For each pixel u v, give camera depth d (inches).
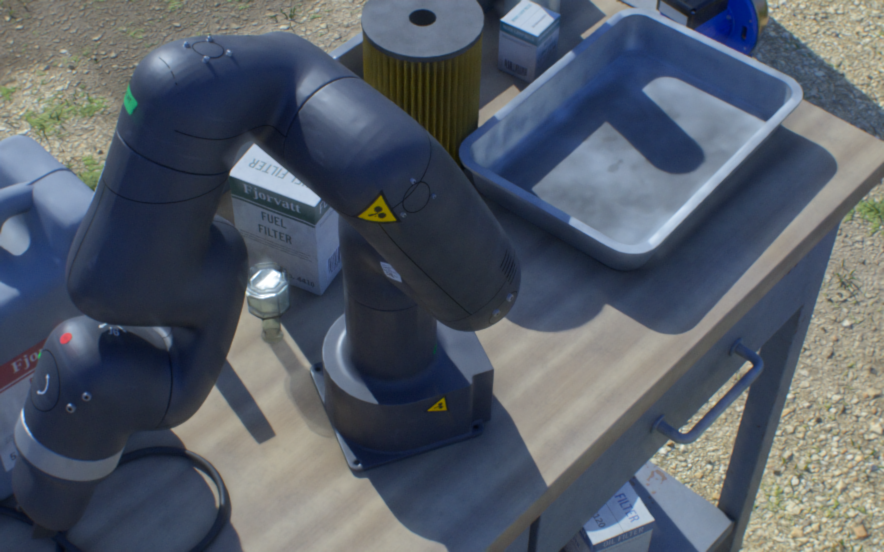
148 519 50.45
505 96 65.54
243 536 50.04
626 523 78.22
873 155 63.26
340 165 36.99
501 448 52.65
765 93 64.33
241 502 50.96
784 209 60.98
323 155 37.26
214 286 39.37
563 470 52.05
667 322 56.75
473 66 59.01
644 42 67.15
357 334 49.43
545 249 59.27
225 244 39.66
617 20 66.13
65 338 39.86
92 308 38.51
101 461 41.20
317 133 37.38
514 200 59.62
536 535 55.22
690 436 58.70
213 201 37.97
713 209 60.92
